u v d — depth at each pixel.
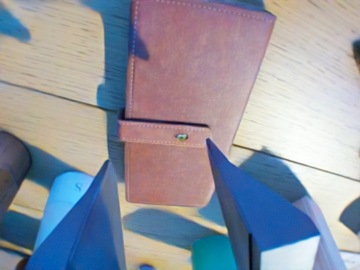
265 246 0.068
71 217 0.099
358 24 0.144
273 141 0.216
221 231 0.323
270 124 0.203
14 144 0.198
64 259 0.079
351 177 0.259
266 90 0.181
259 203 0.084
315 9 0.139
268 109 0.193
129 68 0.148
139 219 0.296
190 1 0.123
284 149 0.223
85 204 0.105
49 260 0.079
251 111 0.194
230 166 0.108
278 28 0.149
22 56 0.156
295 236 0.068
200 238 0.334
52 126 0.198
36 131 0.201
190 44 0.139
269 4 0.139
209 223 0.307
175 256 0.376
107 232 0.113
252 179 0.097
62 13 0.139
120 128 0.176
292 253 0.069
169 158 0.201
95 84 0.174
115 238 0.121
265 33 0.134
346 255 0.427
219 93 0.162
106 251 0.107
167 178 0.217
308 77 0.173
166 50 0.141
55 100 0.181
